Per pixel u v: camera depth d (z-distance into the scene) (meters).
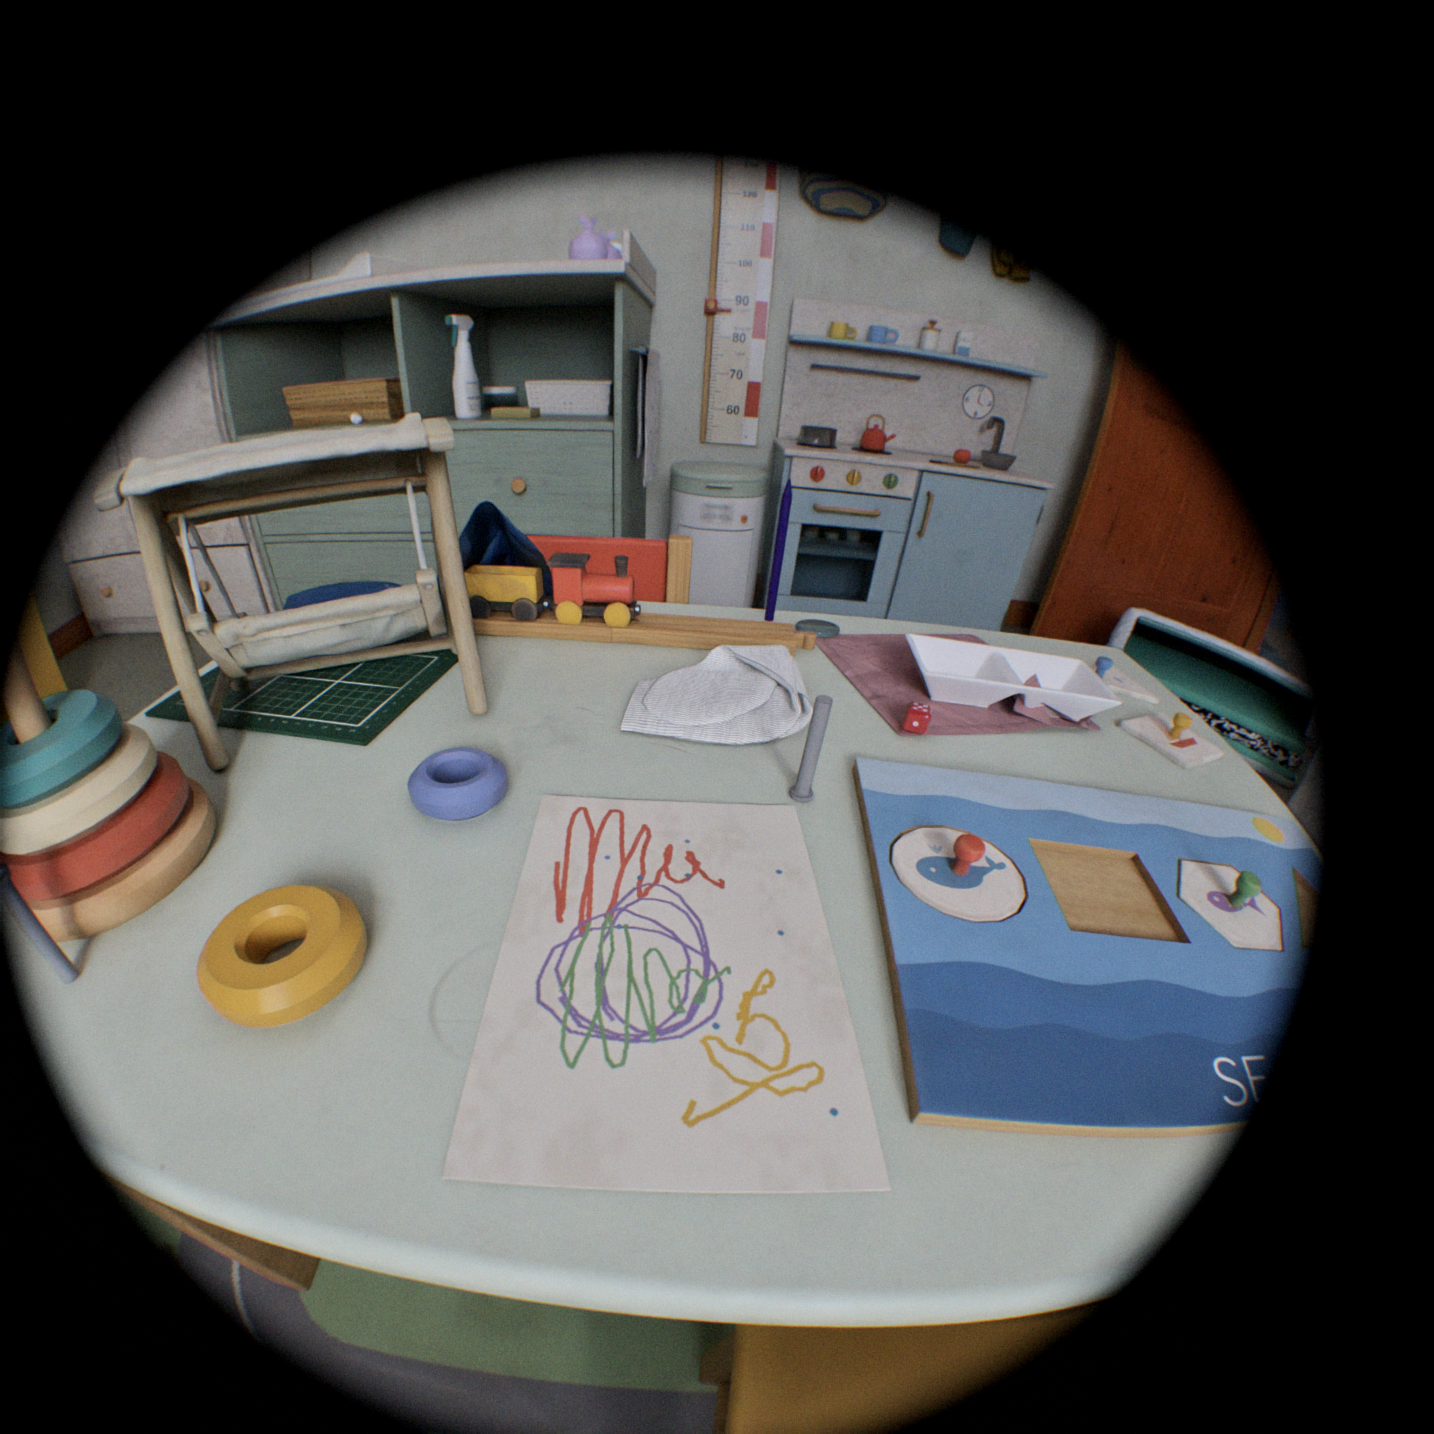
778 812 0.292
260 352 1.256
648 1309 0.139
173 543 0.273
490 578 0.436
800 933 0.232
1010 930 0.226
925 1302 0.135
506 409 1.269
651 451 1.471
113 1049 0.175
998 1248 0.144
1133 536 1.574
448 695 0.379
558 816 0.283
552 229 1.393
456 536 0.311
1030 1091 0.172
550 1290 0.139
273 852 0.258
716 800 0.300
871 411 1.610
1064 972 0.209
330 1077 0.178
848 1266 0.142
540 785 0.305
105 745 0.208
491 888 0.246
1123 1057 0.180
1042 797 0.298
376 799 0.291
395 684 0.382
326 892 0.214
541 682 0.397
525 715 0.361
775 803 0.300
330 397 1.295
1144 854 0.265
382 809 0.285
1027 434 1.619
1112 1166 0.160
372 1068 0.182
